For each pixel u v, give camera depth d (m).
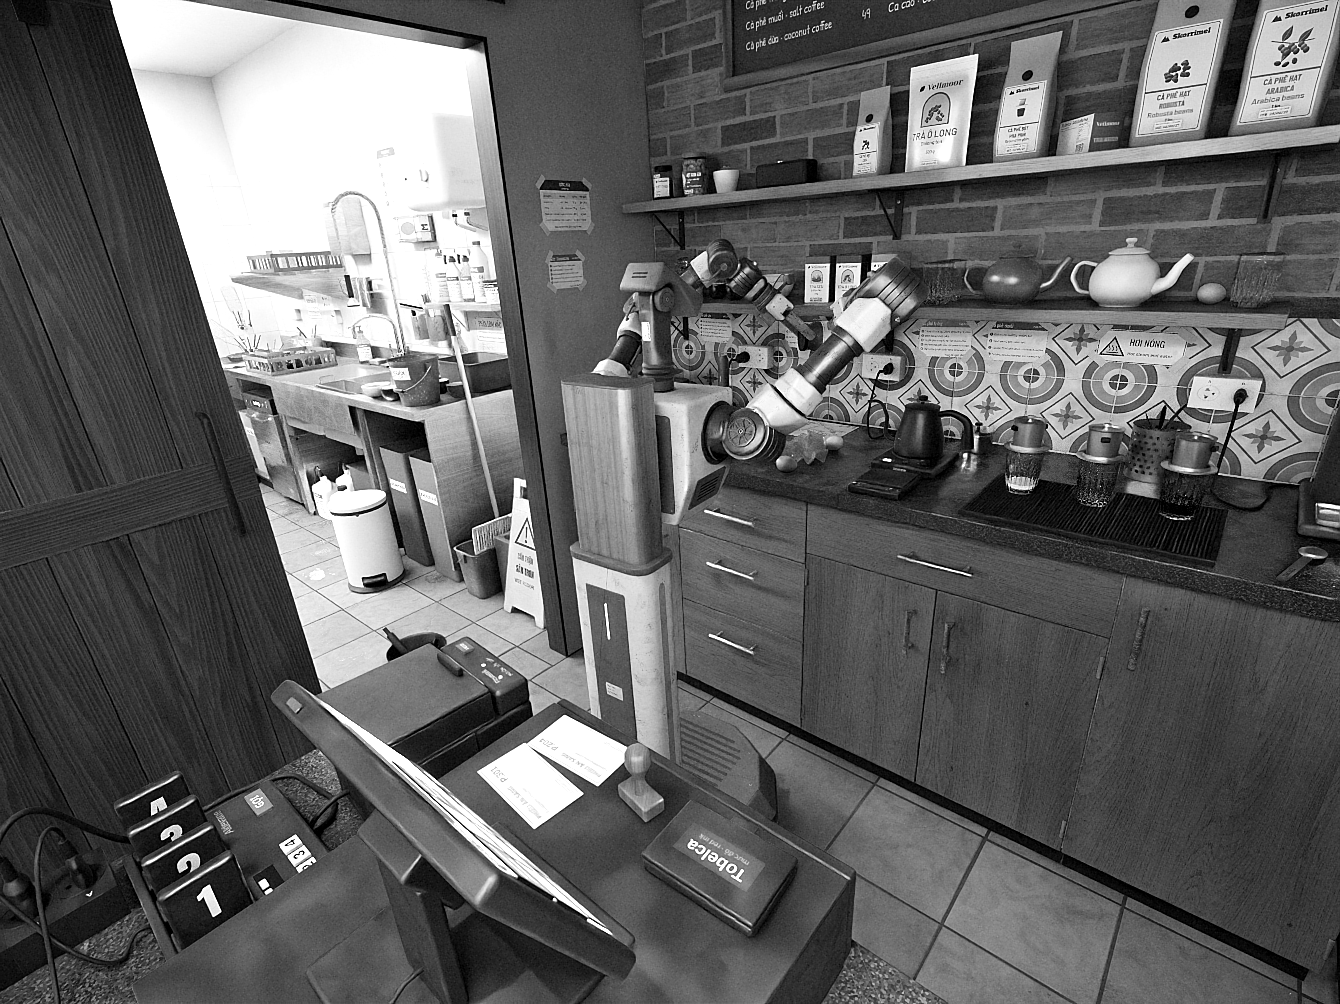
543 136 2.056
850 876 0.529
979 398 1.914
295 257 3.925
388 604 3.108
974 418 1.940
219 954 0.497
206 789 1.679
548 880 0.426
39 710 1.396
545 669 2.560
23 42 1.180
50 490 1.335
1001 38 1.617
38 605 1.359
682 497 1.315
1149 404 1.652
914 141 1.683
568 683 2.471
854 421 2.197
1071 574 1.362
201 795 1.673
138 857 0.604
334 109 3.667
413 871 0.388
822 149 1.987
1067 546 1.326
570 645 2.634
